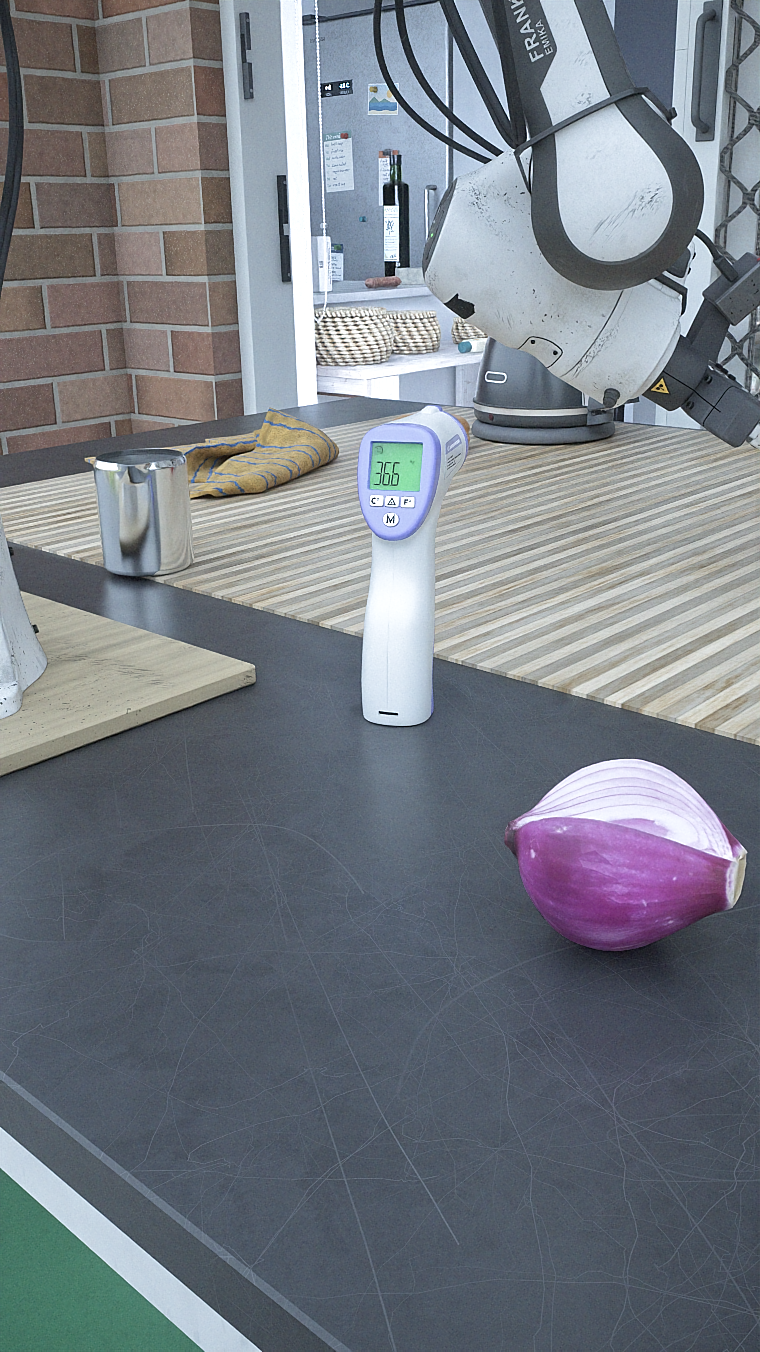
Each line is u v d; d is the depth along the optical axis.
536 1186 0.326
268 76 2.086
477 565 0.915
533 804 0.541
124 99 2.145
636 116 0.677
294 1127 0.349
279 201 2.157
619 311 0.813
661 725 0.622
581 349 0.823
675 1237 0.308
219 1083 0.368
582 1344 0.279
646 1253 0.304
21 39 2.050
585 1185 0.326
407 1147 0.341
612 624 0.772
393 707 0.624
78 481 1.269
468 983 0.414
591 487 1.176
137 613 0.829
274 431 1.301
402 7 0.742
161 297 2.222
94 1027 0.396
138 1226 0.336
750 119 1.500
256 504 1.140
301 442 1.285
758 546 0.948
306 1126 0.350
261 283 2.173
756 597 0.820
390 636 0.615
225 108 2.076
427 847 0.506
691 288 1.606
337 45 4.506
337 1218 0.317
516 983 0.413
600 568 0.899
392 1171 0.332
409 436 0.599
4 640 0.635
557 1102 0.357
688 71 1.531
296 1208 0.320
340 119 4.589
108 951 0.438
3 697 0.623
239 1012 0.402
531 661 0.711
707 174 1.550
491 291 0.807
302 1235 0.312
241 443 1.296
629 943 0.408
